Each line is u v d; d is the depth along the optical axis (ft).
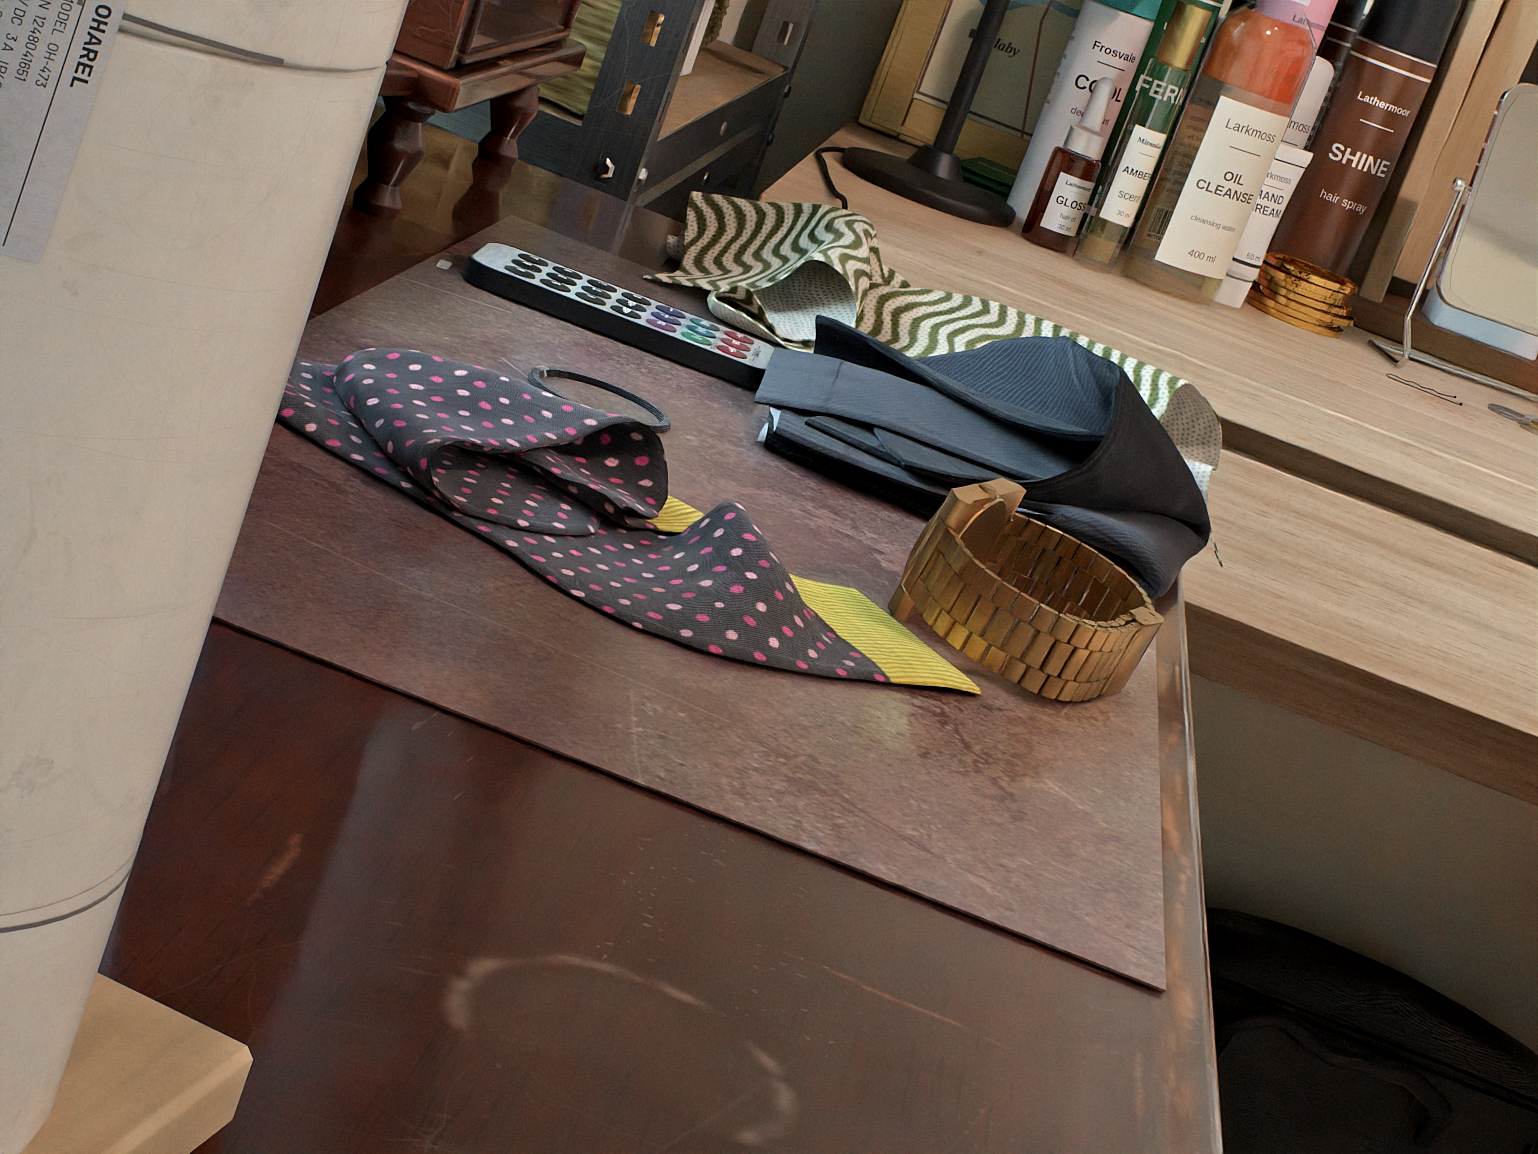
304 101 1.007
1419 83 6.328
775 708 2.170
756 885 1.830
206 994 1.435
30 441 0.985
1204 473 3.535
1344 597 5.329
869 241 3.680
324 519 2.213
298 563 2.093
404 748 1.837
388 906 1.606
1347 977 7.026
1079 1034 1.789
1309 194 6.409
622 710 2.042
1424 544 5.287
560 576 2.266
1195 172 5.830
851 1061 1.631
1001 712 2.372
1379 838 7.378
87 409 0.993
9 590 1.005
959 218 5.900
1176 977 1.945
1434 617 5.317
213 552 1.092
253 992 1.454
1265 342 5.768
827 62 7.092
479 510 2.335
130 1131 1.207
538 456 2.463
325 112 1.023
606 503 2.427
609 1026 1.562
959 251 5.450
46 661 1.029
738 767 2.016
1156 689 2.615
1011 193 6.200
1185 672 2.733
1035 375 3.284
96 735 1.067
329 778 1.748
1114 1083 1.737
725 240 3.766
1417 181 6.557
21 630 1.015
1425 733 7.080
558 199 3.939
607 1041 1.544
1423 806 7.343
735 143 6.390
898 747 2.187
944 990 1.778
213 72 0.967
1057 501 2.975
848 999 1.712
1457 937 7.413
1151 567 2.889
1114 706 2.512
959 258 5.363
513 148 4.028
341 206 1.095
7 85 0.932
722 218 3.787
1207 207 5.855
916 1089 1.627
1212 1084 1.794
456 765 1.841
